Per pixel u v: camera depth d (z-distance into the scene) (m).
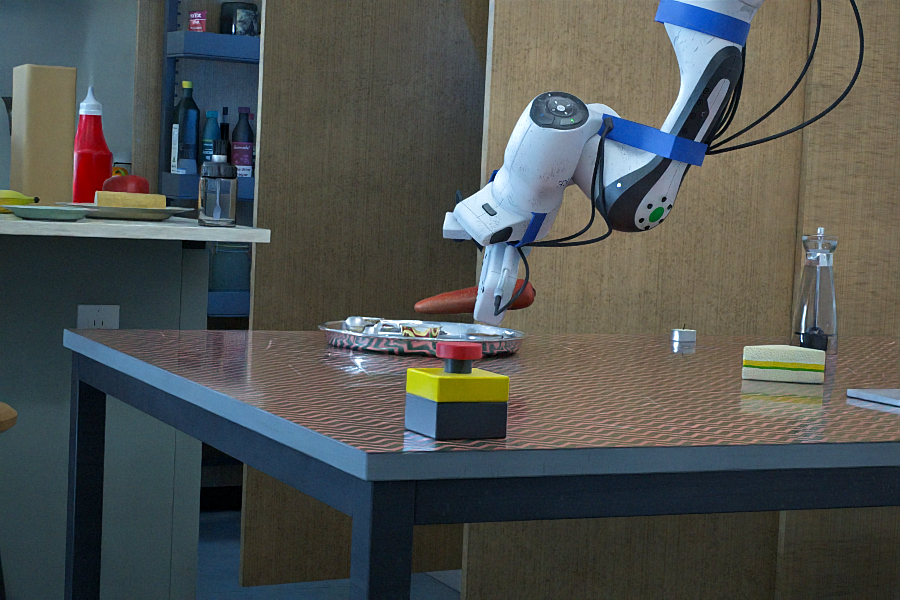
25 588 2.969
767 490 1.625
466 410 1.542
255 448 1.725
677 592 3.025
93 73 5.718
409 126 4.071
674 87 2.939
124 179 3.240
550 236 2.869
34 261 2.929
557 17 2.841
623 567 2.977
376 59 4.013
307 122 3.938
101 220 2.835
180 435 3.050
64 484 2.980
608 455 1.540
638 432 1.643
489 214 2.204
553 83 2.848
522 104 2.829
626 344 2.591
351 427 1.585
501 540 2.880
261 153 3.888
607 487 1.554
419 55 4.068
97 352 2.247
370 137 4.022
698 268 2.987
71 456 2.409
